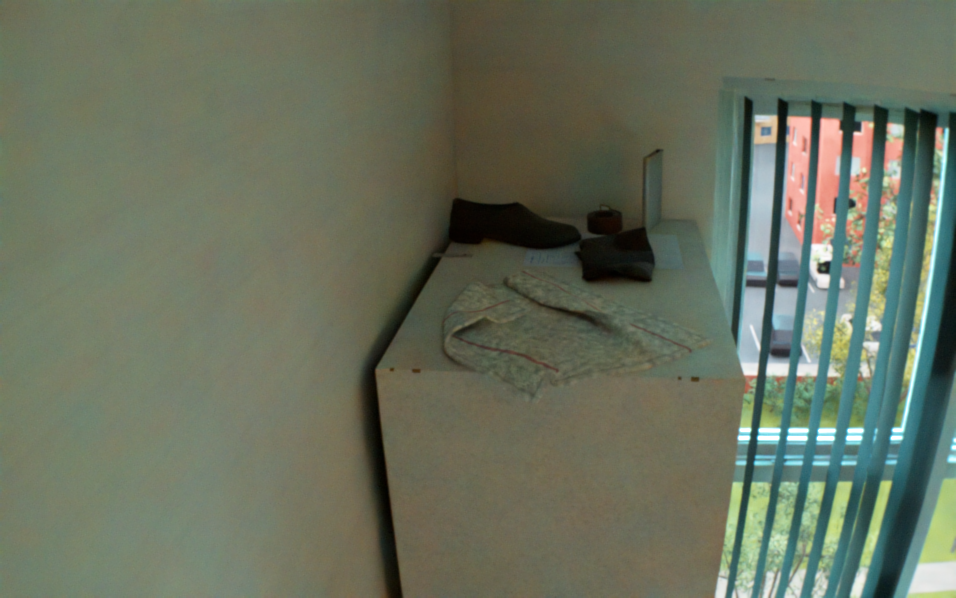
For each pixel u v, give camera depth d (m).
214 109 0.700
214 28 0.684
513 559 1.238
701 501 1.152
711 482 1.137
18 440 0.442
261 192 0.815
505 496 1.192
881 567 2.160
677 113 1.753
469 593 1.278
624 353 1.147
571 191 1.857
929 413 1.953
